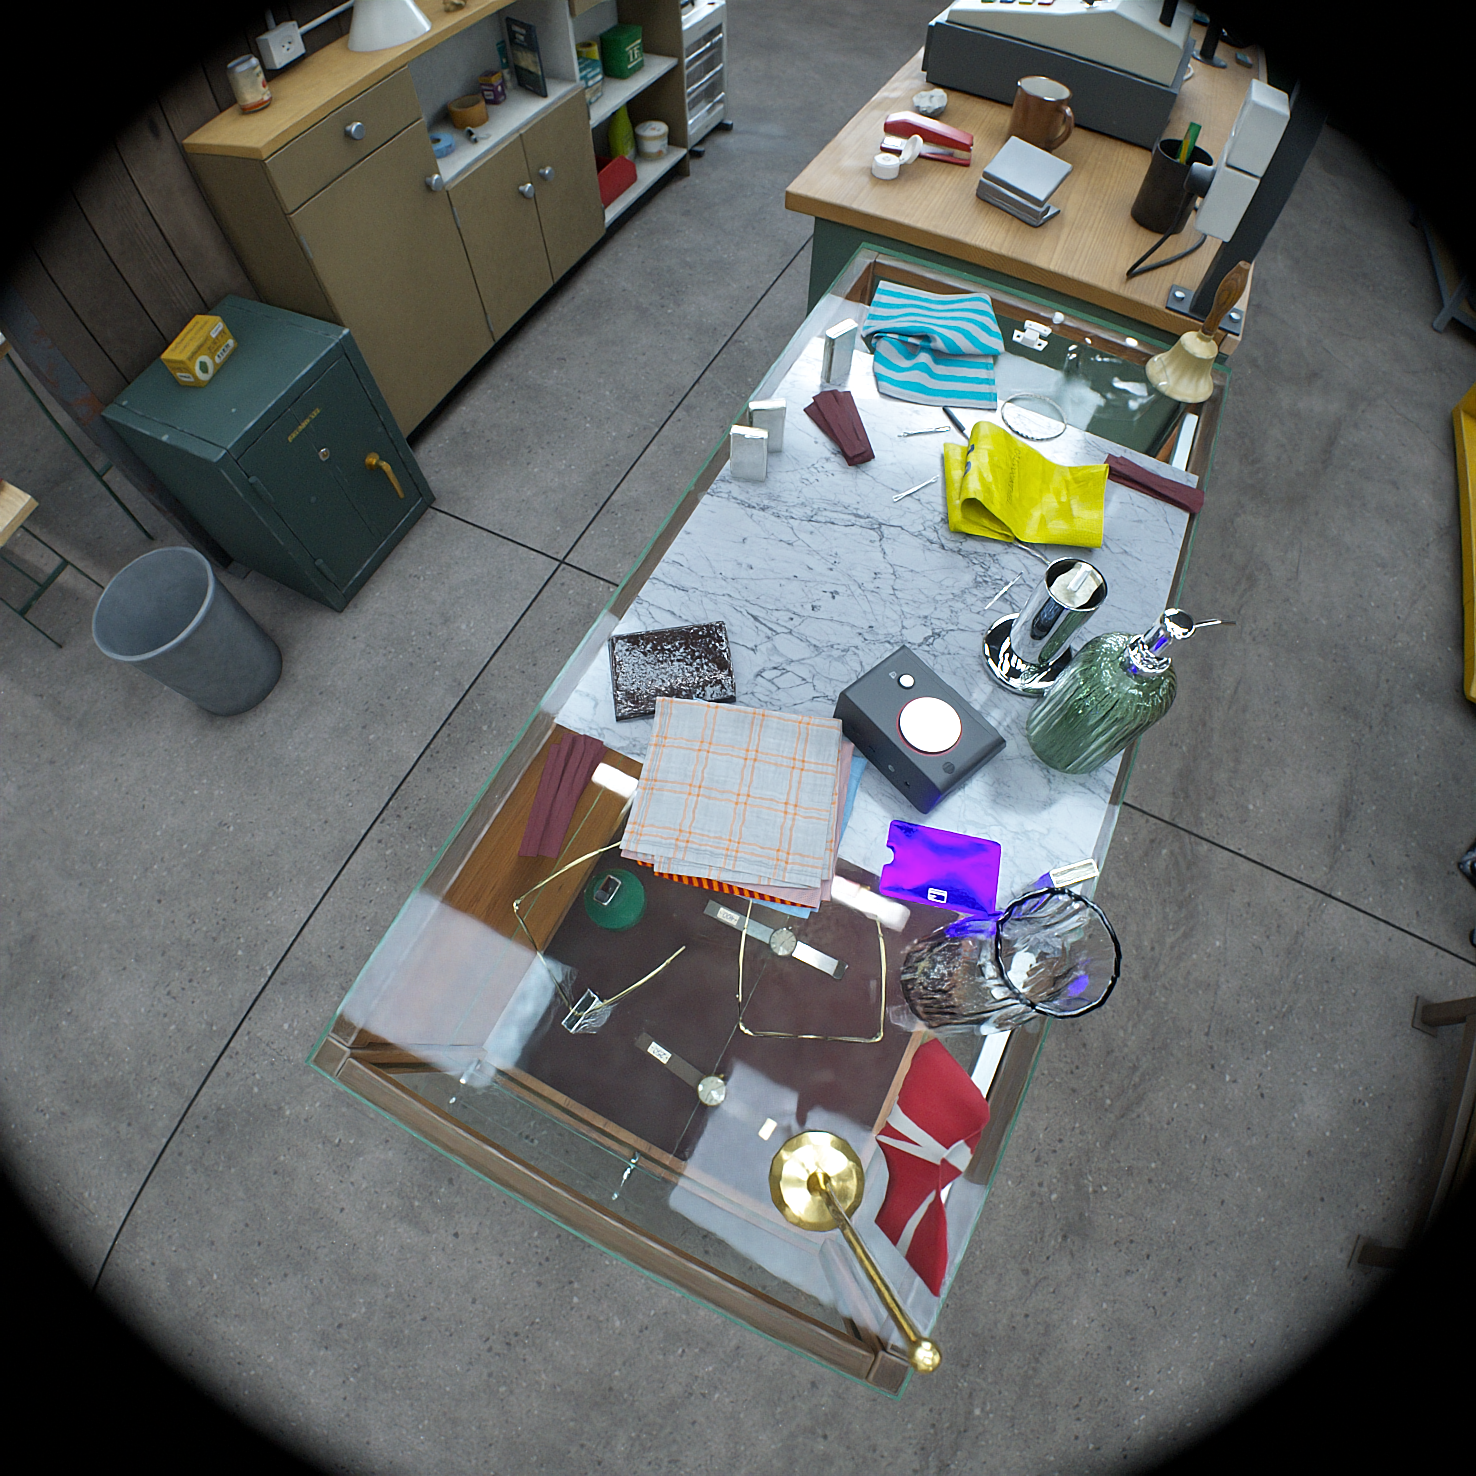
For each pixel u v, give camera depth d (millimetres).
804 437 782
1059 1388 1130
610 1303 1203
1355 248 2489
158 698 1688
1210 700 1673
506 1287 1211
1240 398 2088
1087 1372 1139
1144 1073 1351
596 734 642
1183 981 1419
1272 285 2337
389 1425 1102
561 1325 1187
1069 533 702
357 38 1317
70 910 1475
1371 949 1432
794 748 621
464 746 1634
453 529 1880
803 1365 1161
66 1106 1306
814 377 819
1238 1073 1344
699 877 585
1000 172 932
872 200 970
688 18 2221
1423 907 1464
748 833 593
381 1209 1259
